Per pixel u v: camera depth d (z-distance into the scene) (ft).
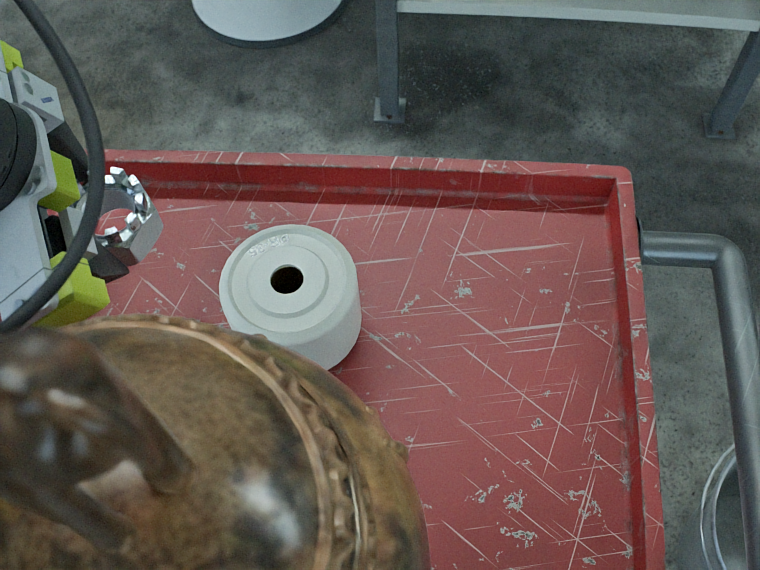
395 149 5.083
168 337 0.746
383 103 5.079
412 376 1.767
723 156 5.005
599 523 1.601
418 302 1.853
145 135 5.199
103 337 0.740
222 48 5.551
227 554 0.616
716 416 4.190
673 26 5.563
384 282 1.880
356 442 0.841
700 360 4.347
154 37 5.629
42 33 0.816
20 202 1.104
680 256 1.829
